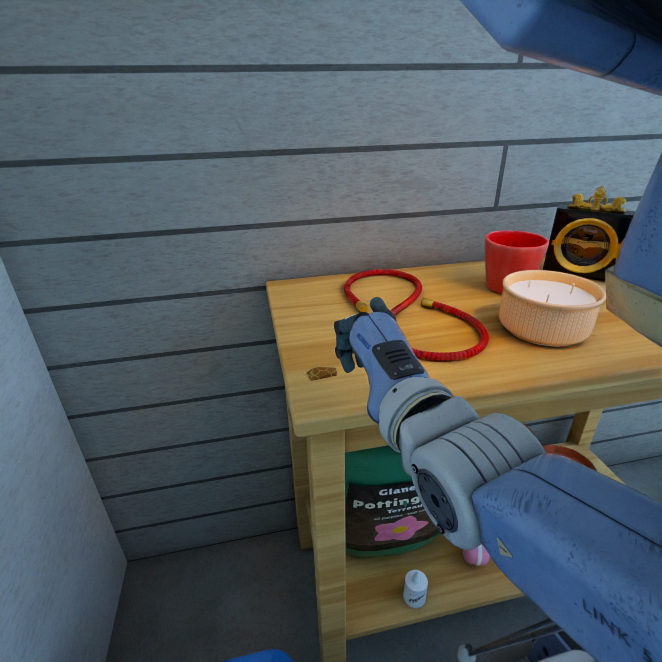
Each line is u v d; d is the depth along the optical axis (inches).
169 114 27.78
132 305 33.27
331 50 27.99
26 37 24.53
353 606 33.91
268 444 42.95
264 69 27.71
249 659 28.09
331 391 21.05
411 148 32.06
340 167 31.63
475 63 30.19
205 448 41.50
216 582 44.54
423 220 35.01
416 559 37.26
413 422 12.09
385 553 36.17
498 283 30.44
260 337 36.98
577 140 34.52
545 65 31.25
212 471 43.08
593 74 5.22
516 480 9.10
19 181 27.80
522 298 23.58
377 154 31.74
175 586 44.25
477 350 23.50
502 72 30.86
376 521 33.59
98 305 32.71
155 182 29.51
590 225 32.28
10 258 29.86
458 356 23.04
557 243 33.22
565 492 8.38
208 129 28.66
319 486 22.44
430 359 23.20
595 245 32.44
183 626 40.86
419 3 27.78
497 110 32.06
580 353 23.70
